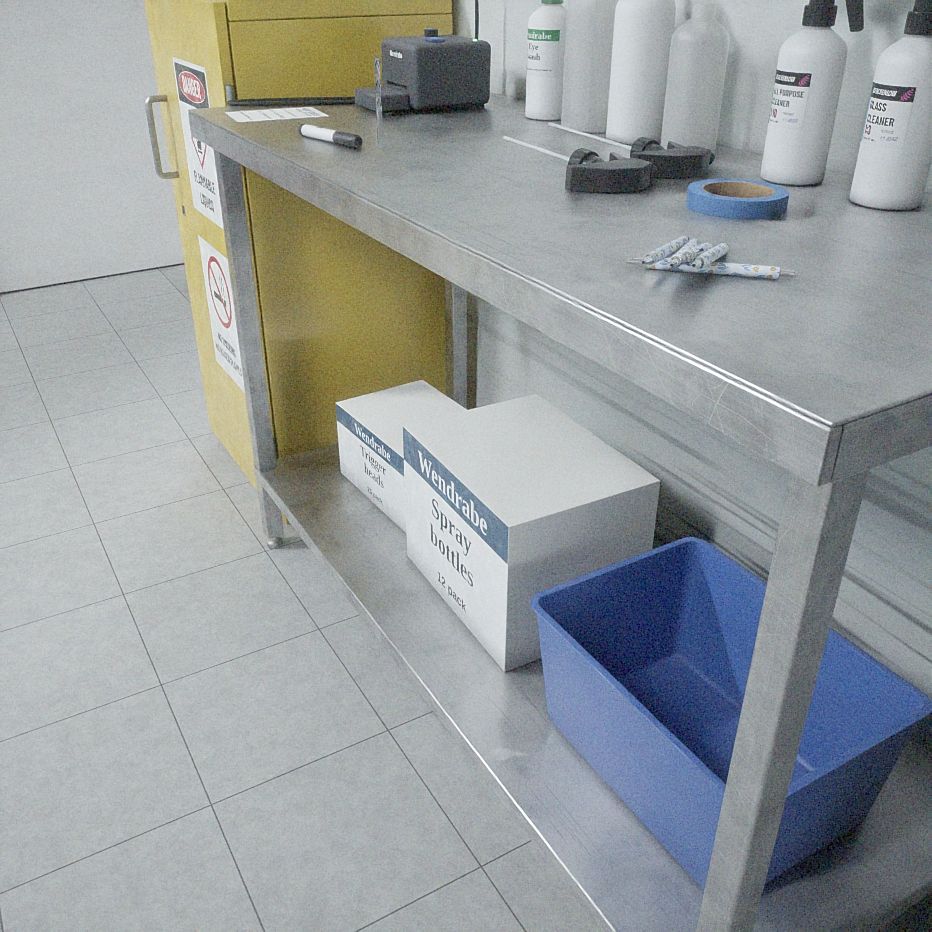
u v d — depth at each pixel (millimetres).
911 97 900
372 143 1282
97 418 2525
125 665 1657
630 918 1011
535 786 1170
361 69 1703
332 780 1429
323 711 1558
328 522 1707
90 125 3342
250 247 1745
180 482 2224
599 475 1346
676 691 1314
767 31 1166
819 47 981
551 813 1134
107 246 3551
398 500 1663
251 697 1587
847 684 1118
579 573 1337
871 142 940
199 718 1543
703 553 1299
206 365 2252
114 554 1960
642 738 1042
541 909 1238
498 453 1404
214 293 2004
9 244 3362
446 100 1523
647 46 1203
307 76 1658
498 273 808
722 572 1273
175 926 1216
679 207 968
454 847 1323
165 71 1899
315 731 1518
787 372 592
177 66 1809
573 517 1279
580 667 1123
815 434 542
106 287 3497
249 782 1425
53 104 3250
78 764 1456
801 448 554
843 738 1138
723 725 1257
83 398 2637
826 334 650
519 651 1349
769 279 758
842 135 1109
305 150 1237
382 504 1730
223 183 1587
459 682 1336
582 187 1023
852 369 596
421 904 1244
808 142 1027
